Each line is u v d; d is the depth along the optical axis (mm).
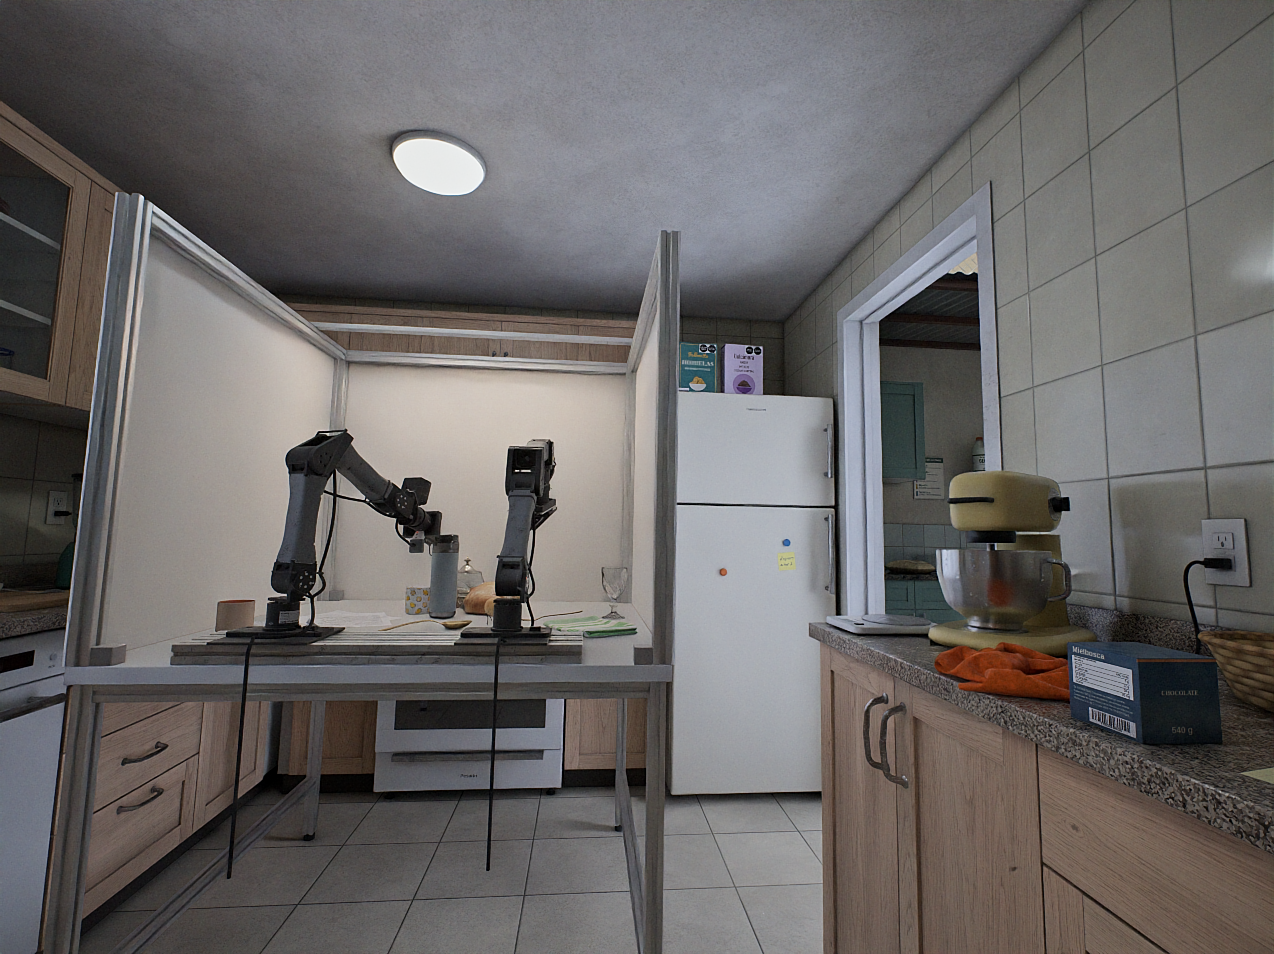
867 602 2495
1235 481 1019
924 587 3379
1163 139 1166
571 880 1880
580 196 2178
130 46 1531
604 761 2517
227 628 1456
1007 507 1121
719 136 1834
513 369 2352
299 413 1998
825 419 2631
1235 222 1031
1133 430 1212
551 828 2205
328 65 1582
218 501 1571
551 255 2651
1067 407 1381
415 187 2141
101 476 1155
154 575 1344
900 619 1354
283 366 1885
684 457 2550
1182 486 1109
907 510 3972
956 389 4093
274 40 1503
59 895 1093
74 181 1729
